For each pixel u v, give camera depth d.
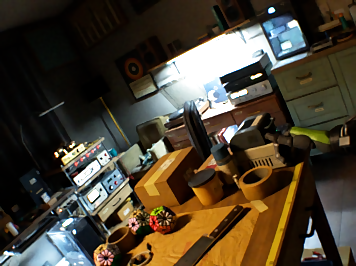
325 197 1.987
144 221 0.945
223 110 2.722
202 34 2.899
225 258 0.674
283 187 0.818
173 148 3.144
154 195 1.060
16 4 2.535
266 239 0.665
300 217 0.784
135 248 0.908
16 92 2.905
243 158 0.958
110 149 3.520
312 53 2.005
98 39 3.418
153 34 3.138
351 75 1.951
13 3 2.475
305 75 2.066
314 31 2.278
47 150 3.040
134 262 0.822
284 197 0.774
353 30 1.963
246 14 2.465
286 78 2.182
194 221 0.890
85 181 2.787
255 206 0.804
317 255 1.409
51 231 2.686
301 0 2.347
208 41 2.669
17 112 2.892
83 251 2.515
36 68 3.211
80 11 3.339
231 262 0.652
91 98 3.511
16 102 2.879
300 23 2.127
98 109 3.788
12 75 2.930
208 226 0.830
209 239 0.757
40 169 2.820
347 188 1.941
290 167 0.893
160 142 3.095
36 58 3.168
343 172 2.121
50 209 2.307
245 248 0.672
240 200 0.871
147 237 0.936
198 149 1.506
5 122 2.858
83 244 2.511
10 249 1.960
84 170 2.777
